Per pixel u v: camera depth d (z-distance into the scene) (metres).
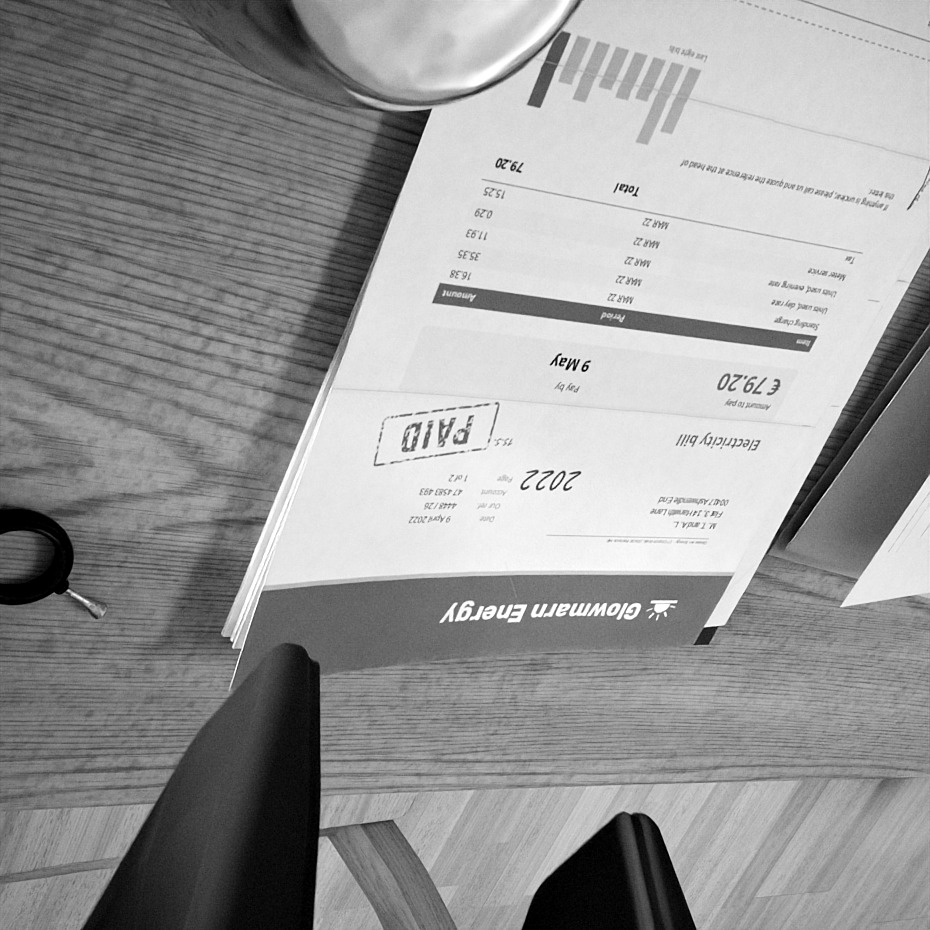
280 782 0.100
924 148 0.521
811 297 0.534
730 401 0.542
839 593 0.665
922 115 0.511
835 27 0.470
